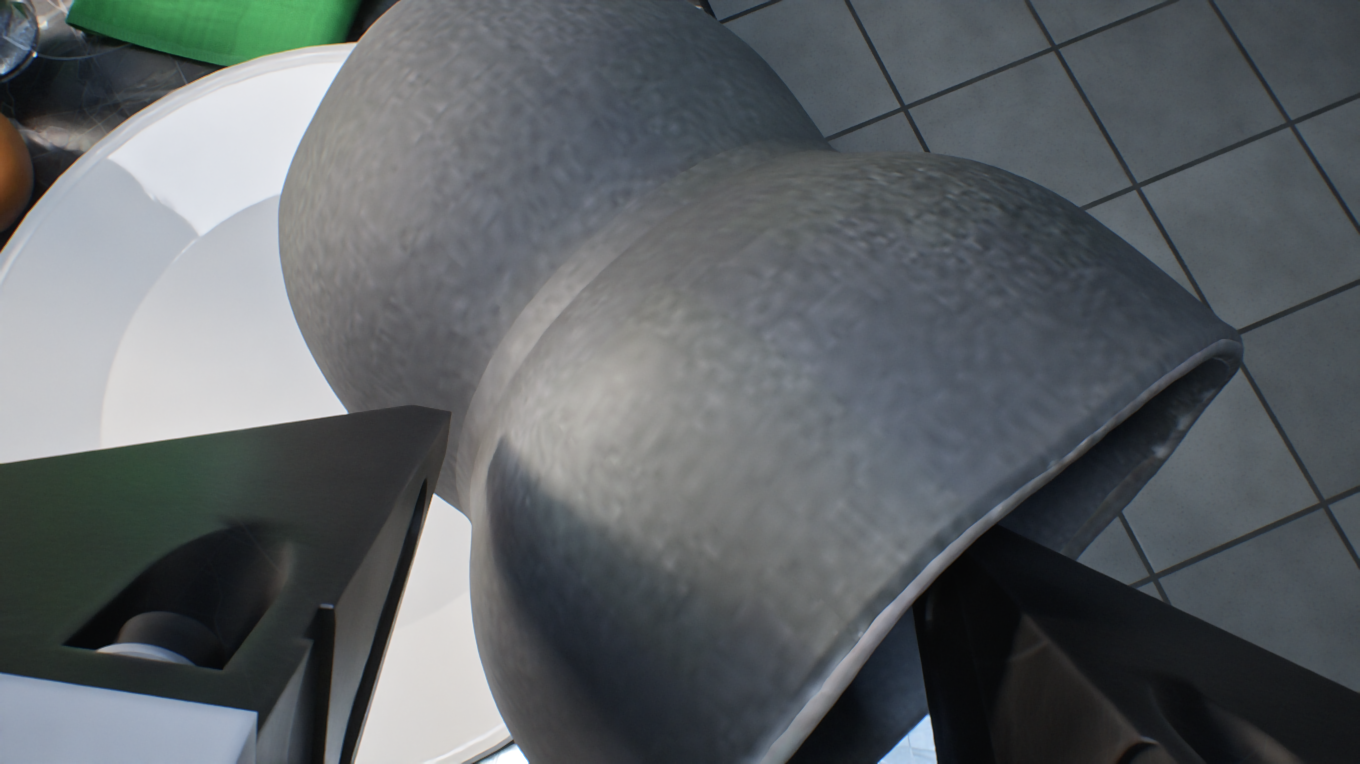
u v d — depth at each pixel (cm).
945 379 9.3
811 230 10.3
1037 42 136.9
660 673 9.7
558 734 10.7
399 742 34.3
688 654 9.5
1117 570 118.9
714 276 10.2
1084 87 134.9
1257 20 136.1
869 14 139.2
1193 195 130.2
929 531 8.7
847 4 139.8
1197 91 133.9
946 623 10.6
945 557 8.7
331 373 13.8
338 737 7.6
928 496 8.8
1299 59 134.4
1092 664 8.0
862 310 9.7
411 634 36.1
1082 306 9.9
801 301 9.8
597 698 10.1
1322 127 131.8
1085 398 9.3
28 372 38.7
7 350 38.7
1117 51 136.0
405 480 8.9
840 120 135.4
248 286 40.0
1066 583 9.8
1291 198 129.5
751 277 10.0
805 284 9.9
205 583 6.8
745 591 9.2
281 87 40.9
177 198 40.6
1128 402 9.4
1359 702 8.4
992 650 9.3
